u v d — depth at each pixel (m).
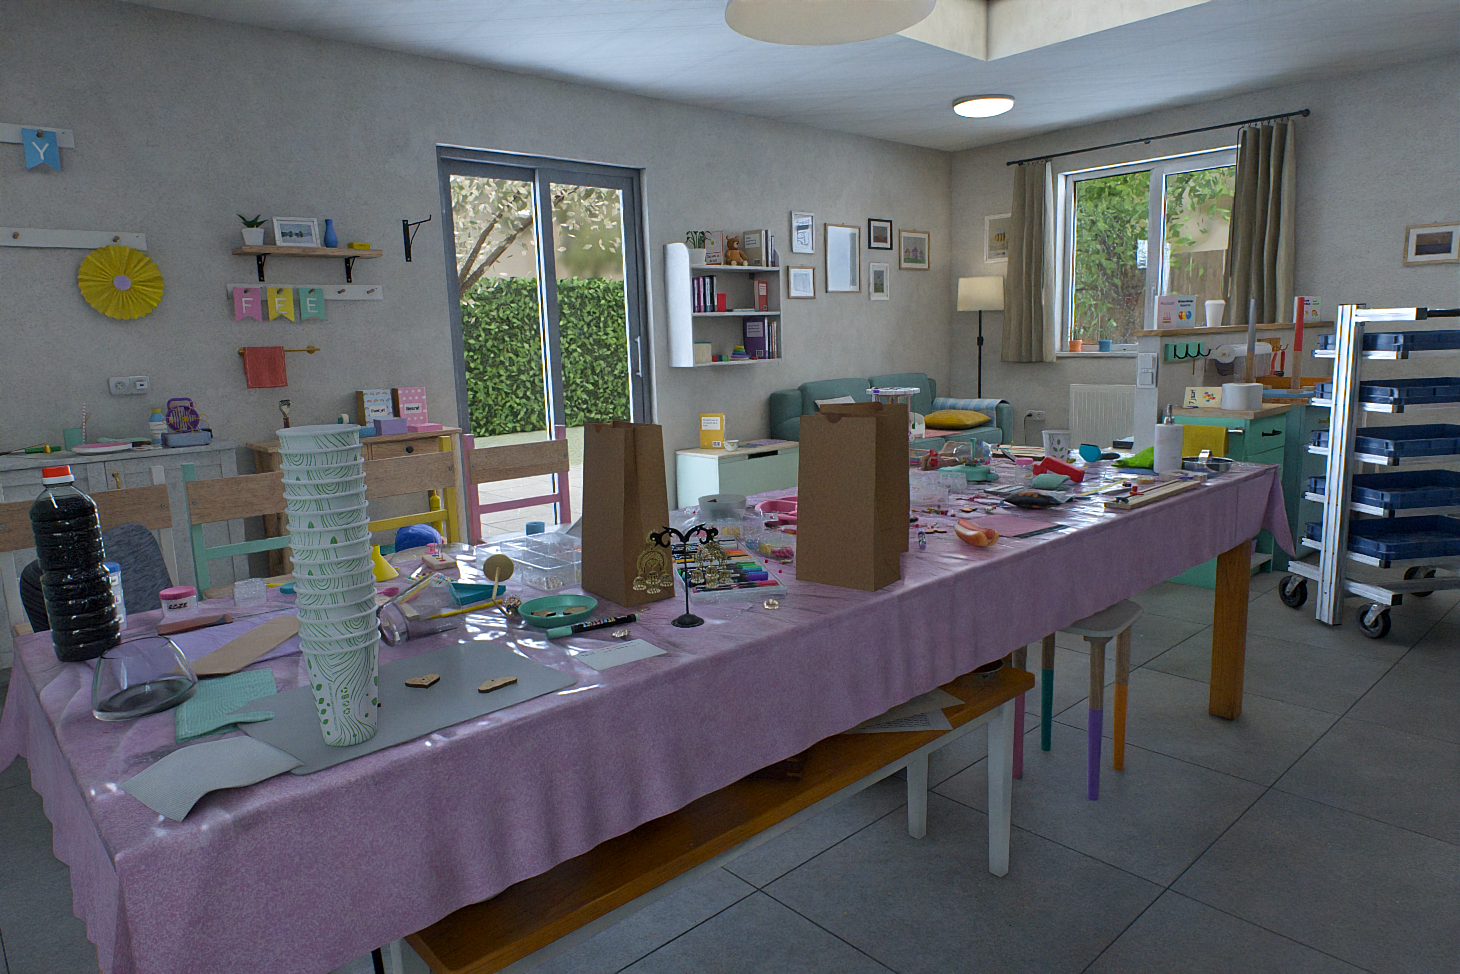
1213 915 1.838
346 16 3.924
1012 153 7.031
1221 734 2.634
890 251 7.028
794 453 5.922
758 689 1.294
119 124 3.709
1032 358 6.950
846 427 1.487
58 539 1.247
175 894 0.817
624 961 1.759
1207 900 1.886
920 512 2.124
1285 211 5.587
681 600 1.483
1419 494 3.281
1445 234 5.167
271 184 4.104
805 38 2.052
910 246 7.168
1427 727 2.636
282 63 4.085
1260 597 3.905
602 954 1.781
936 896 1.928
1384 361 5.465
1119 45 4.696
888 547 1.533
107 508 2.623
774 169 6.137
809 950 1.773
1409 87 5.206
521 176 5.043
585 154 5.161
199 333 3.972
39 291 3.590
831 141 6.476
